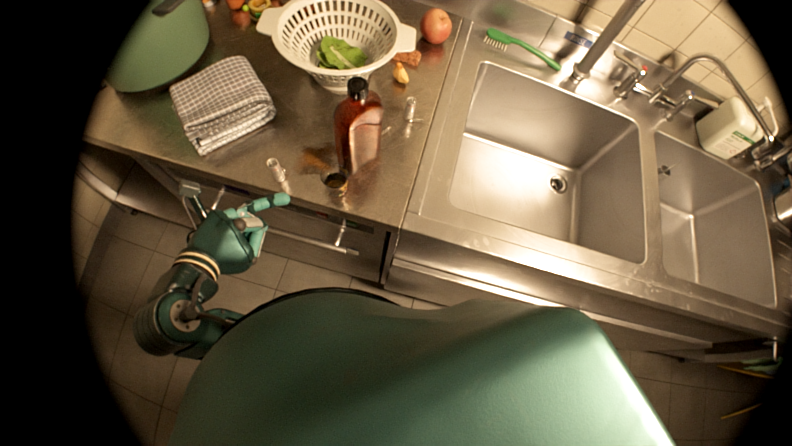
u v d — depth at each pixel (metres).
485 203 1.038
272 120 0.643
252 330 0.113
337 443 0.074
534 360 0.090
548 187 1.115
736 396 1.662
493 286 0.941
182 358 1.187
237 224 0.415
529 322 0.099
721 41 0.736
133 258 1.261
